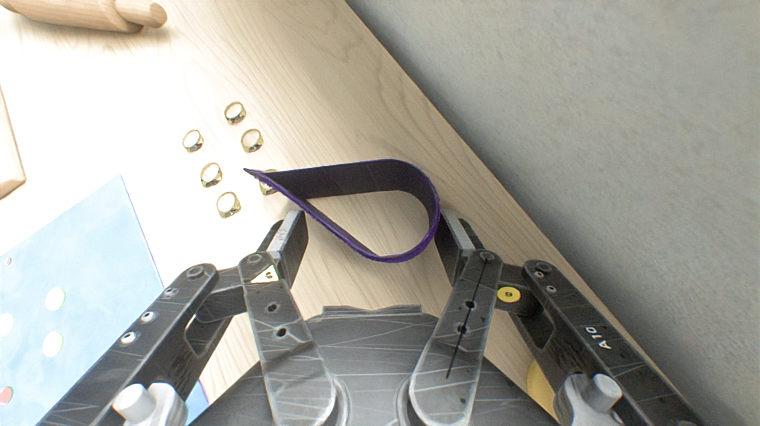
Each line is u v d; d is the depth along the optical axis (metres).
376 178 0.143
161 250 0.184
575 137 0.115
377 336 0.068
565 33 0.093
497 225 0.153
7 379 0.177
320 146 0.182
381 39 0.240
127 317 0.173
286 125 0.191
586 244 0.153
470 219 0.156
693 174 0.084
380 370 0.060
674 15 0.067
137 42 0.235
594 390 0.058
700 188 0.084
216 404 0.055
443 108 0.212
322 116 0.188
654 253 0.115
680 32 0.068
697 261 0.100
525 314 0.094
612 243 0.134
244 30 0.218
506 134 0.158
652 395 0.055
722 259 0.091
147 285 0.176
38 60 0.251
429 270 0.153
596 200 0.126
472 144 0.204
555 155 0.132
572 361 0.069
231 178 0.188
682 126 0.079
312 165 0.180
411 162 0.169
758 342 0.097
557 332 0.075
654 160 0.092
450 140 0.169
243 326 0.163
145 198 0.196
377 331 0.069
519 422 0.051
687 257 0.102
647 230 0.111
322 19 0.207
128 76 0.227
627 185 0.107
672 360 0.146
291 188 0.151
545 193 0.158
